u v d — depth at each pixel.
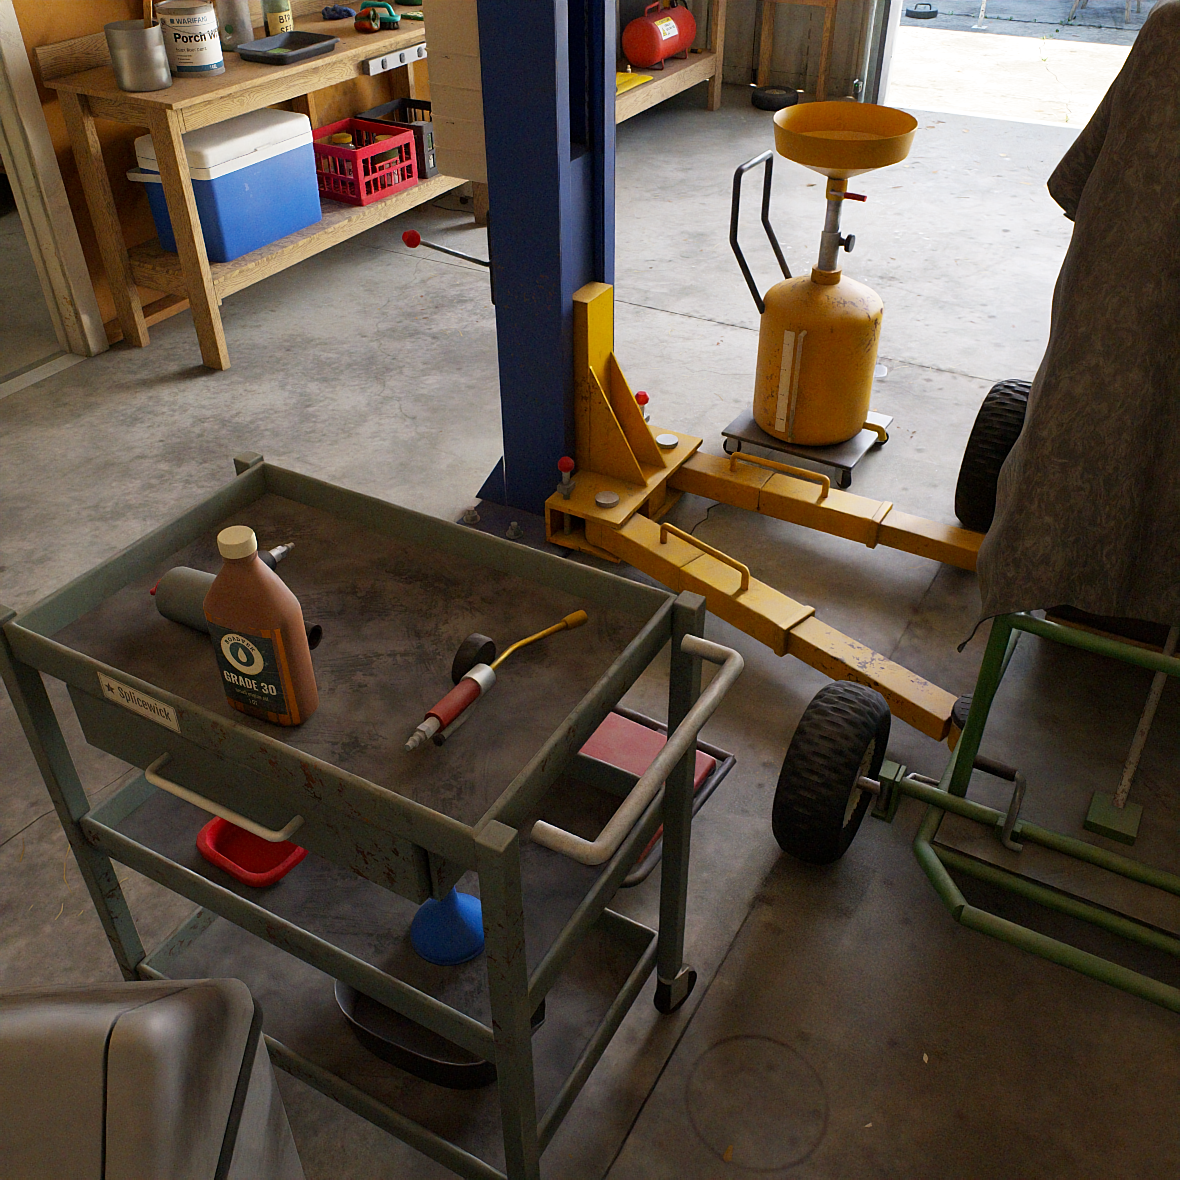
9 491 3.253
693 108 6.554
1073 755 2.130
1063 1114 1.778
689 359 3.928
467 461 3.380
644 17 5.876
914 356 3.937
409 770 1.249
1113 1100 1.797
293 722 1.297
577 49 2.639
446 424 3.563
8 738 2.452
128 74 3.383
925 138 6.041
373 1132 1.758
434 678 1.371
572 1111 1.783
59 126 3.726
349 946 1.471
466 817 1.194
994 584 1.868
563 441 2.932
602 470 3.017
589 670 1.381
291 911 1.515
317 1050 1.716
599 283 2.854
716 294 4.384
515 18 2.394
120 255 3.825
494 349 3.999
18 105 3.475
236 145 3.729
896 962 1.996
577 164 2.652
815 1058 1.852
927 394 3.711
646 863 2.063
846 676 2.469
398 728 1.302
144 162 3.752
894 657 2.654
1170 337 1.846
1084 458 1.826
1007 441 2.804
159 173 3.746
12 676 1.430
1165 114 1.838
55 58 3.528
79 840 1.606
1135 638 2.311
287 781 1.238
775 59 6.794
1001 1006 1.927
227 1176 1.098
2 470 3.346
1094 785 2.069
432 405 3.665
